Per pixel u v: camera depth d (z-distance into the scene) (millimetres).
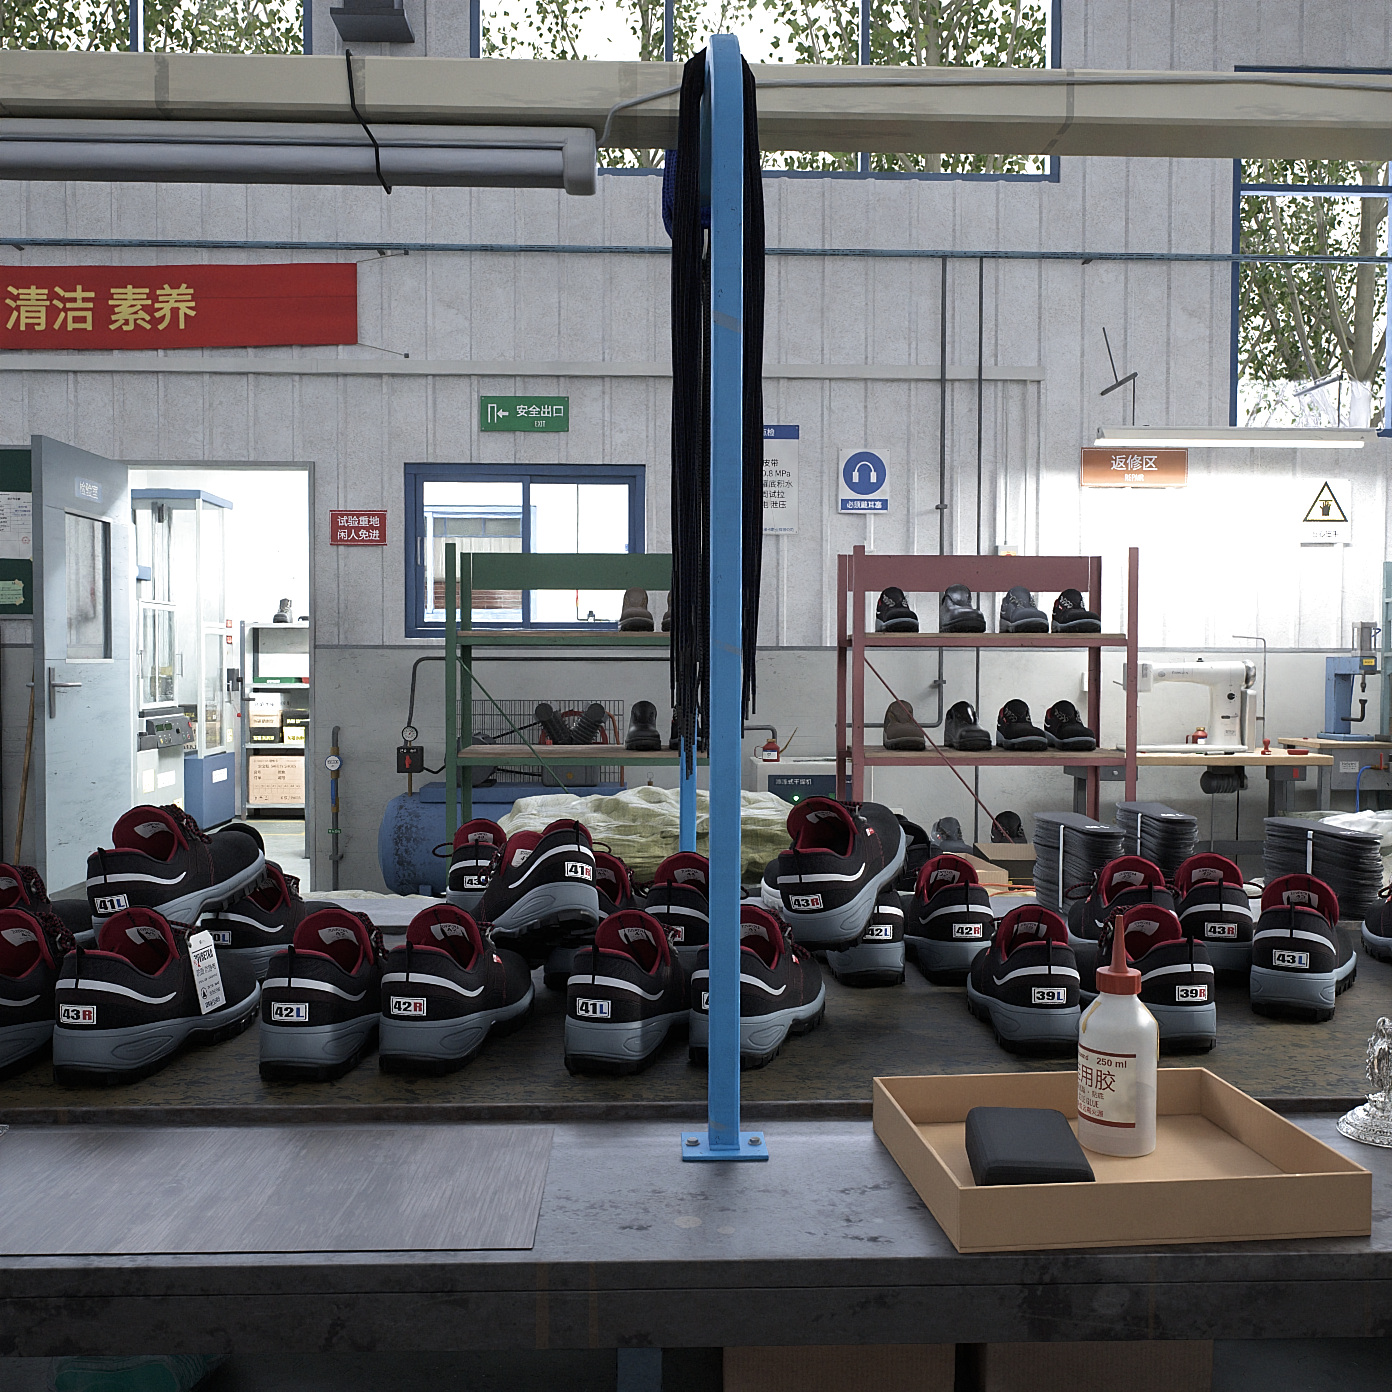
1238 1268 929
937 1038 1455
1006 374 6176
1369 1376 2192
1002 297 6206
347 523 6129
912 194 6178
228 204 6091
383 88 1366
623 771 5784
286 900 1733
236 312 6063
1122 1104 1094
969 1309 923
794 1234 957
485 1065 1354
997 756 4083
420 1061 1306
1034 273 6226
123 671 6035
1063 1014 1375
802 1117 1203
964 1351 2225
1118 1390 2095
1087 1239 936
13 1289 901
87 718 5662
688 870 1763
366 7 5854
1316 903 1620
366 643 6169
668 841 2559
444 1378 2178
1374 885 2088
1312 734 6316
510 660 6140
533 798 2700
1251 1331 931
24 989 1321
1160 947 1403
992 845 3915
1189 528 6286
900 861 1677
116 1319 903
